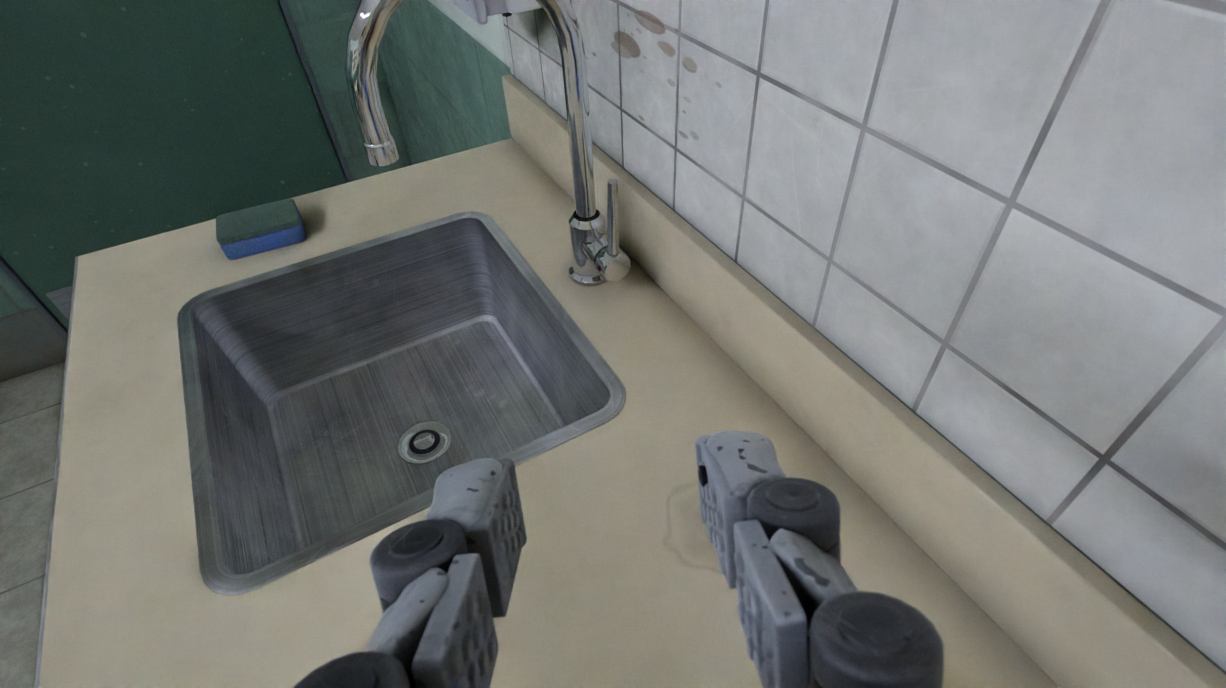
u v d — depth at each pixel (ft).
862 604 0.220
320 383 2.803
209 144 5.916
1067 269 1.068
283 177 6.429
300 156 6.393
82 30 4.994
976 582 1.473
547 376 2.609
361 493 2.388
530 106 2.880
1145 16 0.849
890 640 0.203
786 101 1.504
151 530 1.690
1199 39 0.809
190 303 2.367
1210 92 0.819
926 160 1.229
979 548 1.423
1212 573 1.046
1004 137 1.078
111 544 1.663
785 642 0.226
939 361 1.391
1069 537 1.265
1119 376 1.059
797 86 1.455
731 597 1.527
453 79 4.101
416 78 5.089
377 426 2.620
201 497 1.754
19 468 5.452
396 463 2.484
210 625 1.504
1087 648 1.262
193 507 1.739
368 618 1.509
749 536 0.272
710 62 1.701
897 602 0.221
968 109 1.115
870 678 0.194
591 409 2.239
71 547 1.659
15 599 4.609
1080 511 1.221
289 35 5.726
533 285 2.403
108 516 1.724
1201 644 1.108
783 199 1.649
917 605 1.504
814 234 1.594
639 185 2.303
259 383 2.670
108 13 5.013
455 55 3.850
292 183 6.510
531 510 1.711
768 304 1.810
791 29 1.406
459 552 0.285
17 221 5.514
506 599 0.322
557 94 2.693
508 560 0.335
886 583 1.545
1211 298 0.903
